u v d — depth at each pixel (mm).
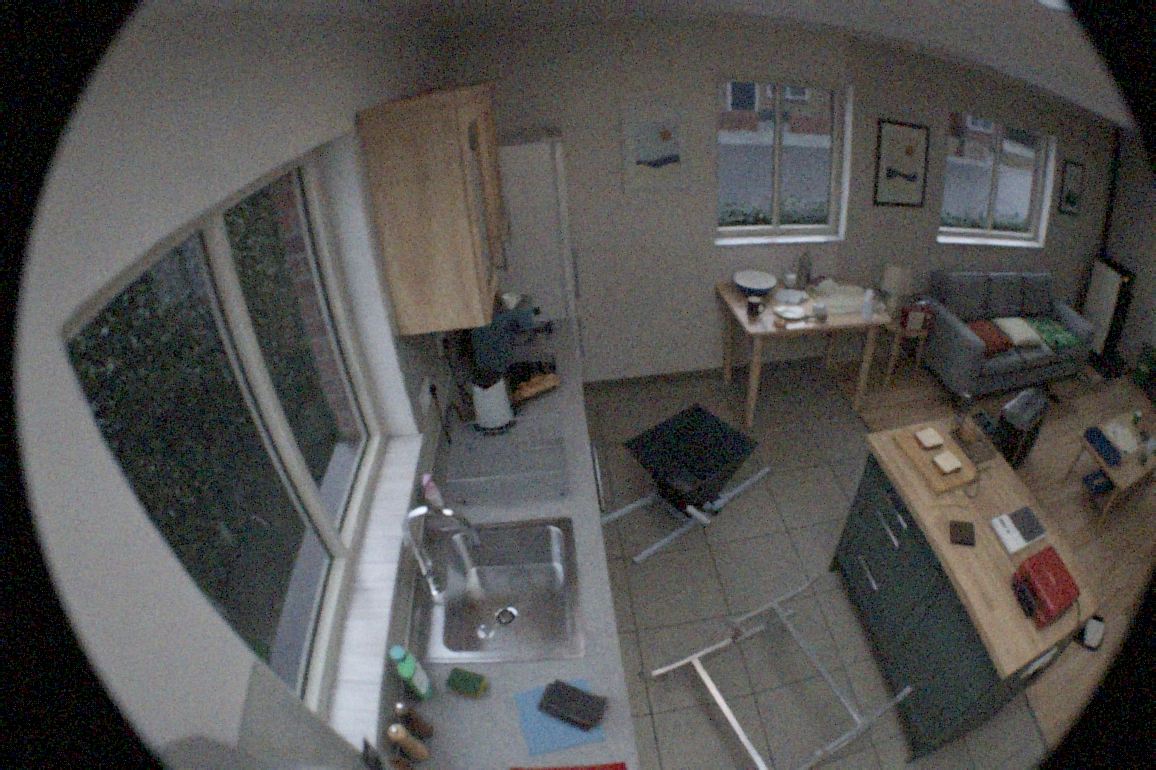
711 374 4044
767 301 3396
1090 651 1553
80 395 369
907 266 3545
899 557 1835
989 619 1207
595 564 1619
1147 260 3189
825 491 2988
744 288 3385
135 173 460
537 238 2749
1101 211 3565
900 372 3957
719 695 1850
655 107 2988
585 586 1549
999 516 1545
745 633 2119
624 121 3019
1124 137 3066
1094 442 2305
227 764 353
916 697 1566
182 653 459
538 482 1907
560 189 2628
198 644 504
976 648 1257
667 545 2771
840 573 2480
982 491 1666
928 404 3579
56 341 326
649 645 2264
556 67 2824
